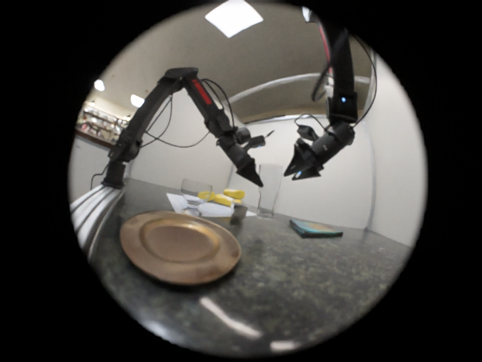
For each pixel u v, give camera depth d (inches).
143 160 17.68
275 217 22.44
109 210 2.57
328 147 6.70
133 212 5.11
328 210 22.20
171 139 23.33
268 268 4.75
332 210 21.53
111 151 3.78
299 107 69.81
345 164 21.51
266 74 48.10
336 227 17.49
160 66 30.51
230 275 3.72
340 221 19.36
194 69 7.44
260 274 4.14
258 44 25.35
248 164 10.45
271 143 37.51
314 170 9.32
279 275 4.09
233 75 52.73
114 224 2.41
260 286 3.19
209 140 34.23
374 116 10.42
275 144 36.44
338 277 2.86
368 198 15.45
